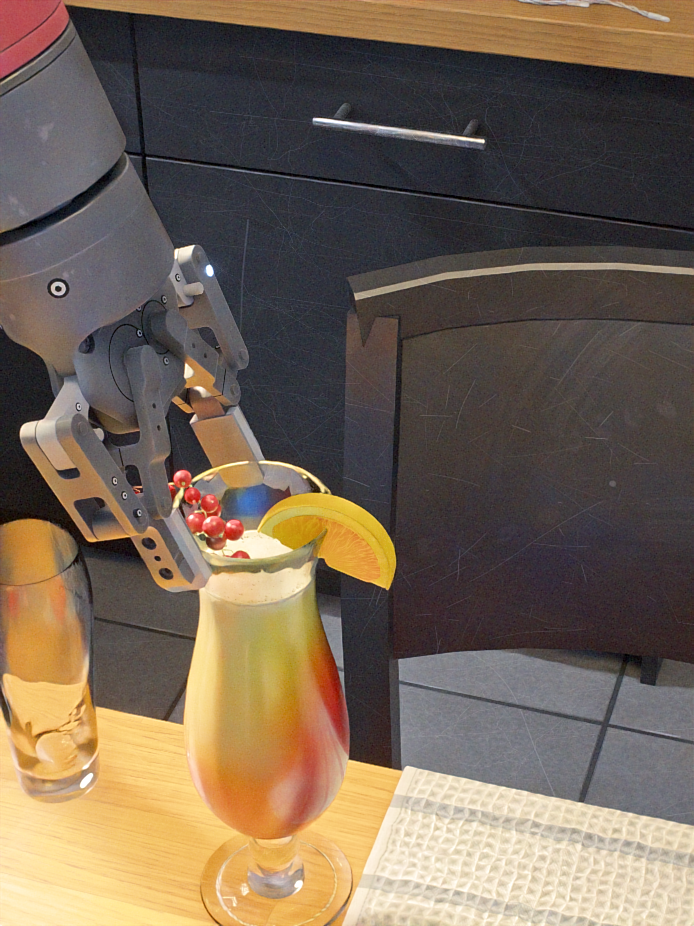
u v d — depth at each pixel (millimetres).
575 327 1257
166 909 923
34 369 2139
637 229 1796
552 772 2034
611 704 2120
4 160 679
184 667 2182
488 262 1232
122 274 714
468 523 1322
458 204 1842
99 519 739
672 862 937
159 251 729
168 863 947
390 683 1365
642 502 1308
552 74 1732
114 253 711
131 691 2151
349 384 1256
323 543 790
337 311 1961
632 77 1709
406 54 1768
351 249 1911
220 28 1814
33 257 701
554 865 937
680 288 1225
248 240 1945
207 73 1847
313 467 2091
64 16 691
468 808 969
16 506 2274
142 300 723
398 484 1299
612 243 1813
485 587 1347
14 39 665
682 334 1249
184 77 1858
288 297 1970
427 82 1777
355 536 784
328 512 780
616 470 1301
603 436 1291
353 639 1348
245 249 1953
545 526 1325
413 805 972
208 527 791
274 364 2026
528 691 2138
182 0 1781
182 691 2151
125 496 729
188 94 1868
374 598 1324
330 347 1990
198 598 2282
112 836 962
